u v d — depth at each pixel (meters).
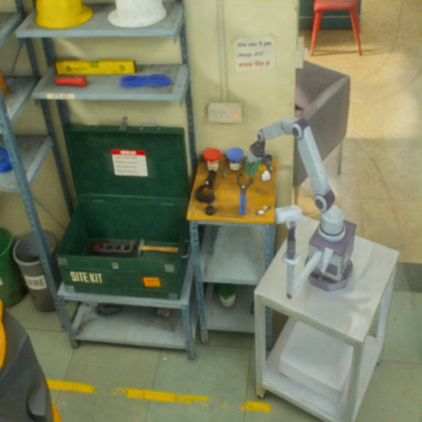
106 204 3.284
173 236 3.337
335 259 2.459
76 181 3.276
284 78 2.827
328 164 4.452
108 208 3.299
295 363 2.891
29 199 2.966
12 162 2.839
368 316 2.456
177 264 2.951
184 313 3.062
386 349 3.211
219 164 3.082
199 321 3.470
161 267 2.928
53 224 3.678
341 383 2.787
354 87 5.227
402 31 5.926
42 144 3.198
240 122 2.967
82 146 3.174
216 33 2.754
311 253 2.525
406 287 3.514
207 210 2.790
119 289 3.079
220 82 2.900
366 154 4.499
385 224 3.923
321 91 3.844
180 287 3.033
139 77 2.725
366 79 5.308
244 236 3.237
